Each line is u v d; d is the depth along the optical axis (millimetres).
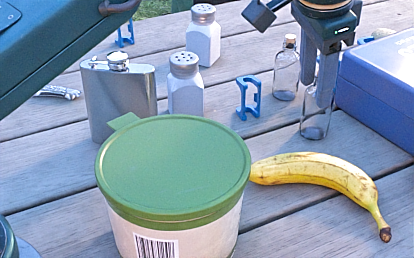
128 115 542
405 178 632
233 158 484
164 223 435
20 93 349
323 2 508
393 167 651
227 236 485
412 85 635
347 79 716
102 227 563
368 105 698
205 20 814
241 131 709
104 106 642
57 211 583
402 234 557
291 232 559
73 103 765
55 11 339
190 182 456
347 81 718
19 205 591
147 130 519
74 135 700
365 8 1063
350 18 525
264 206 591
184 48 912
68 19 347
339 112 748
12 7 351
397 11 1051
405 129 657
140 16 2791
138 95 624
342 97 737
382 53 703
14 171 639
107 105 640
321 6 517
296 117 738
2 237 417
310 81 669
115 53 610
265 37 949
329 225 568
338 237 553
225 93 789
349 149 677
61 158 660
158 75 834
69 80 820
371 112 698
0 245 410
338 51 567
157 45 921
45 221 570
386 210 587
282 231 560
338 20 524
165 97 787
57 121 727
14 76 340
